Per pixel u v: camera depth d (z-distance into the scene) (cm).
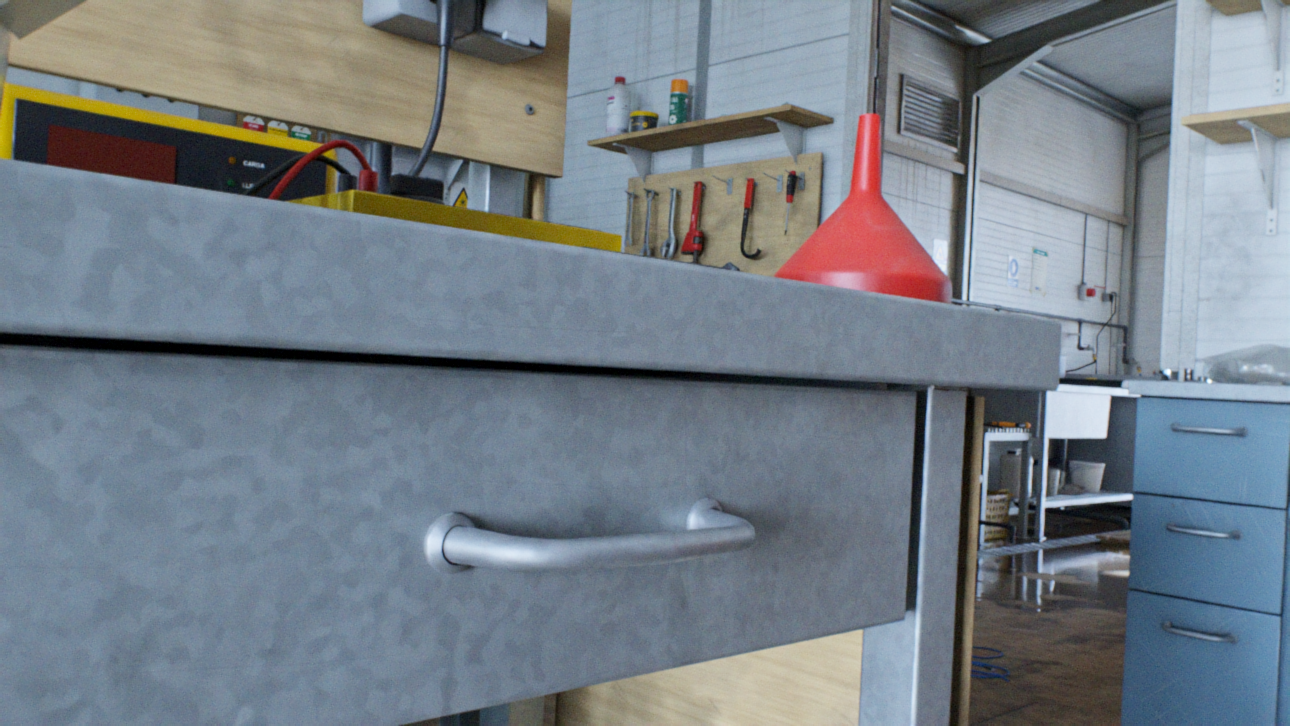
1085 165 798.8
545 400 40.7
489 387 38.9
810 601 52.0
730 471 47.8
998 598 436.0
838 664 71.0
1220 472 222.0
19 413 28.7
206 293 28.5
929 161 650.1
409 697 37.0
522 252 35.5
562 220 445.5
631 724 84.8
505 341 35.1
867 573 55.1
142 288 27.4
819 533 52.3
